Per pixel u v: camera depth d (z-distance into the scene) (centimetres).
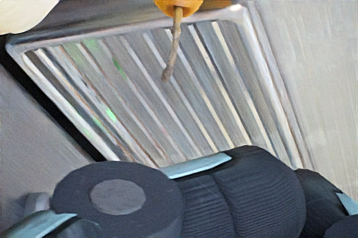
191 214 12.5
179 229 12.3
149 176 13.0
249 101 55.9
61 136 58.9
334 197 15.2
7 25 34.5
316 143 69.9
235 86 58.8
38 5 34.4
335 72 58.2
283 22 52.1
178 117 58.4
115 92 54.7
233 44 53.4
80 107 58.4
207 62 51.0
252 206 13.0
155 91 59.5
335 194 15.4
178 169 13.4
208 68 56.4
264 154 13.8
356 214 14.6
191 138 61.7
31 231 11.6
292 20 51.9
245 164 13.5
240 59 55.2
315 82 59.6
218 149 63.8
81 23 47.9
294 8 50.6
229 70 56.6
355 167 75.0
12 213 49.5
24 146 52.5
